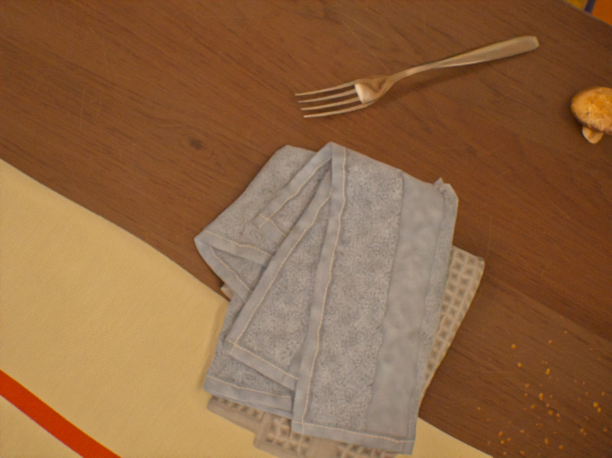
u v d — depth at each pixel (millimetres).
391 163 1118
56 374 1049
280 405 1019
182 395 1042
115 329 1064
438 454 1021
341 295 1020
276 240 1061
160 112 1139
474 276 1056
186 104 1142
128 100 1144
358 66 1154
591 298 1070
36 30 1172
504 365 1049
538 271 1080
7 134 1132
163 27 1171
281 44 1163
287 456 1018
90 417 1036
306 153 1096
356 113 1137
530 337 1058
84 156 1124
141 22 1173
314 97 1143
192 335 1061
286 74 1152
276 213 1072
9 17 1177
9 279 1081
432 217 1035
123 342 1059
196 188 1111
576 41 1163
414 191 1044
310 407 1008
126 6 1180
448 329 1042
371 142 1126
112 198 1108
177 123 1135
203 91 1146
